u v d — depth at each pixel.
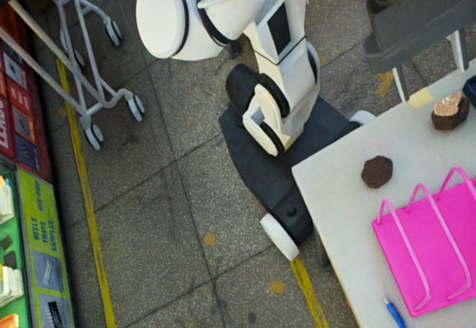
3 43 2.170
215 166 1.845
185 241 1.791
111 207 1.992
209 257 1.727
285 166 1.536
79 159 2.158
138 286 1.812
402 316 0.701
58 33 2.505
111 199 2.006
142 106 2.068
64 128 2.262
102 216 1.996
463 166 0.736
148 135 2.037
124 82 2.199
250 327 1.580
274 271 1.608
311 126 1.544
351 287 0.742
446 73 1.592
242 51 1.963
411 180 0.759
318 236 1.151
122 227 1.934
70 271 1.970
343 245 0.768
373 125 0.814
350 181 0.798
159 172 1.948
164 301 1.744
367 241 0.755
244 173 1.590
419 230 0.714
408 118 0.794
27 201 1.814
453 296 0.638
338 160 0.819
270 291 1.592
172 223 1.841
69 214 2.074
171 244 1.812
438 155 0.755
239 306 1.619
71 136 2.226
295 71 1.028
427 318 0.688
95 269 1.921
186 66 2.075
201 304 1.680
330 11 1.857
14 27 2.368
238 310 1.616
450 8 0.404
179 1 0.436
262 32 0.889
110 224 1.965
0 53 2.100
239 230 1.713
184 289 1.727
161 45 0.465
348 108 1.693
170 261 1.789
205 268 1.719
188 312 1.690
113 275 1.875
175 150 1.951
